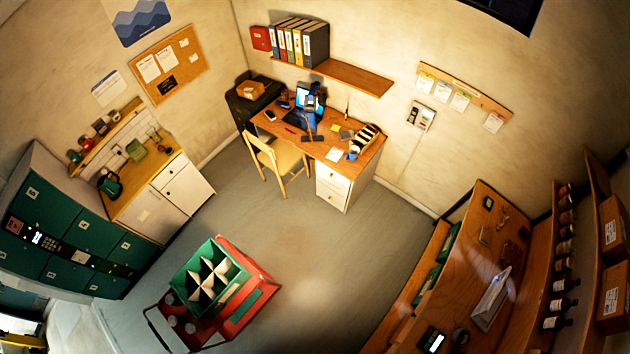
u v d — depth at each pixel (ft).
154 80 5.276
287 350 5.582
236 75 7.794
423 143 5.365
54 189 2.987
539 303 1.794
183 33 5.044
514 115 2.934
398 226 7.201
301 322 5.990
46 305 5.811
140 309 6.255
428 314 3.314
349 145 5.861
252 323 6.047
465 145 4.397
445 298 3.403
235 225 7.716
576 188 2.335
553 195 2.580
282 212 7.827
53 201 3.039
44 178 2.697
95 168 5.014
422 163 5.897
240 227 7.665
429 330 3.114
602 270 0.814
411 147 5.783
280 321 6.043
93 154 4.784
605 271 0.738
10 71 1.414
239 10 5.662
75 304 6.107
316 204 7.874
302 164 8.766
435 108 4.354
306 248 7.131
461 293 3.388
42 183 2.651
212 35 5.900
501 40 2.191
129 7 3.289
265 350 5.608
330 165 5.707
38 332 4.894
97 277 4.954
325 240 7.210
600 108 1.134
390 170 7.168
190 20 4.960
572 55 1.190
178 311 3.963
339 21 4.226
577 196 2.226
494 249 3.680
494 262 3.545
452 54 3.137
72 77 3.143
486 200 4.210
